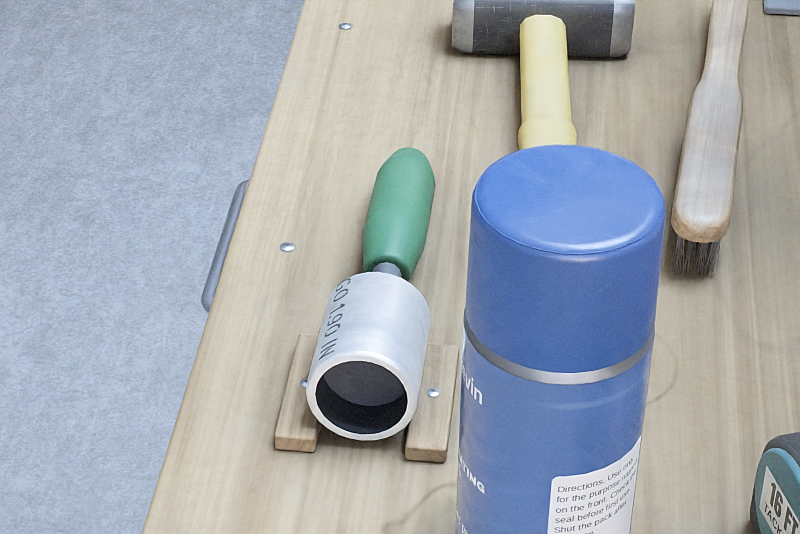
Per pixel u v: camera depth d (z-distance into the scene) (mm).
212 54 2770
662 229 580
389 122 983
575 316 575
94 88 2689
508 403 605
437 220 911
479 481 638
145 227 2411
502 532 642
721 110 925
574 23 1020
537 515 631
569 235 567
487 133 975
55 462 2051
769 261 886
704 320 849
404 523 742
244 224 907
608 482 628
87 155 2547
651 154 960
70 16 2859
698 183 873
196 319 2258
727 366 823
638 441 635
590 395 597
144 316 2262
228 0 2904
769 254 891
